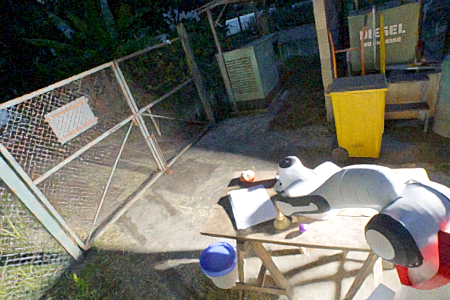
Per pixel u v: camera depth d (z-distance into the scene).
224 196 1.572
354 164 2.684
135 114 3.198
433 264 0.416
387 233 0.423
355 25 3.097
